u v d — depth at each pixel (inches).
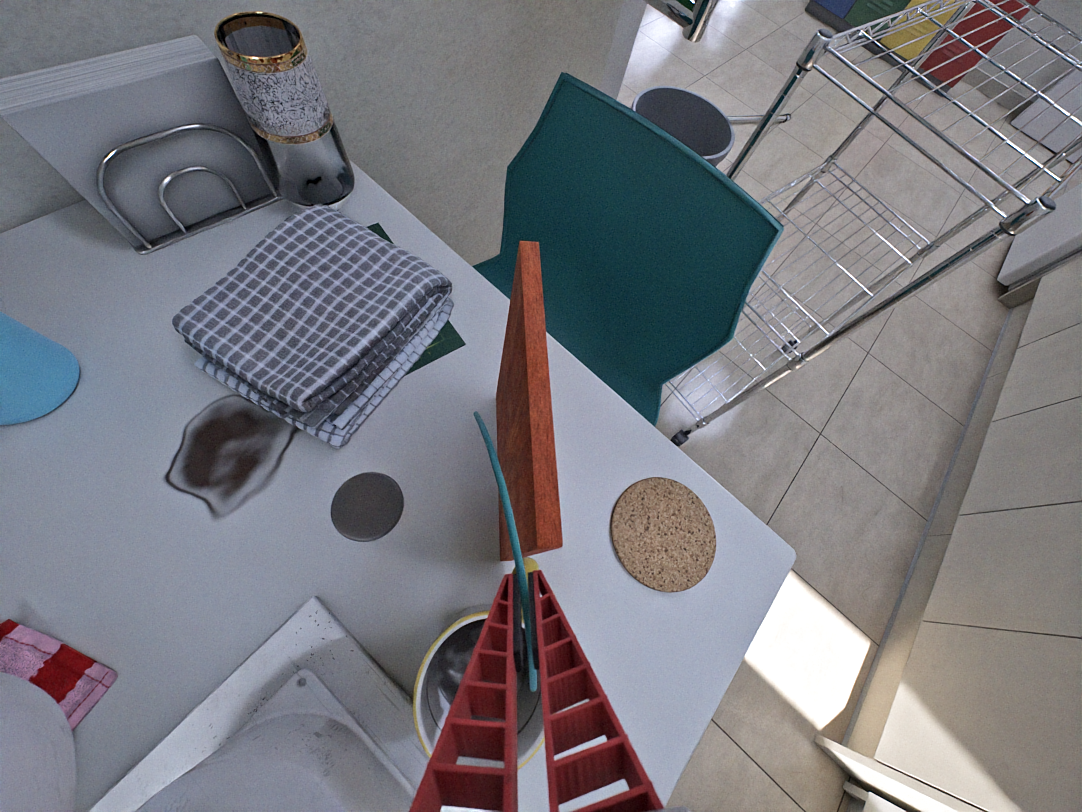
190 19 14.82
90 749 10.08
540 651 4.41
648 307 25.57
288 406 11.77
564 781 3.40
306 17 17.35
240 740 9.07
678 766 11.97
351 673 11.23
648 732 12.17
